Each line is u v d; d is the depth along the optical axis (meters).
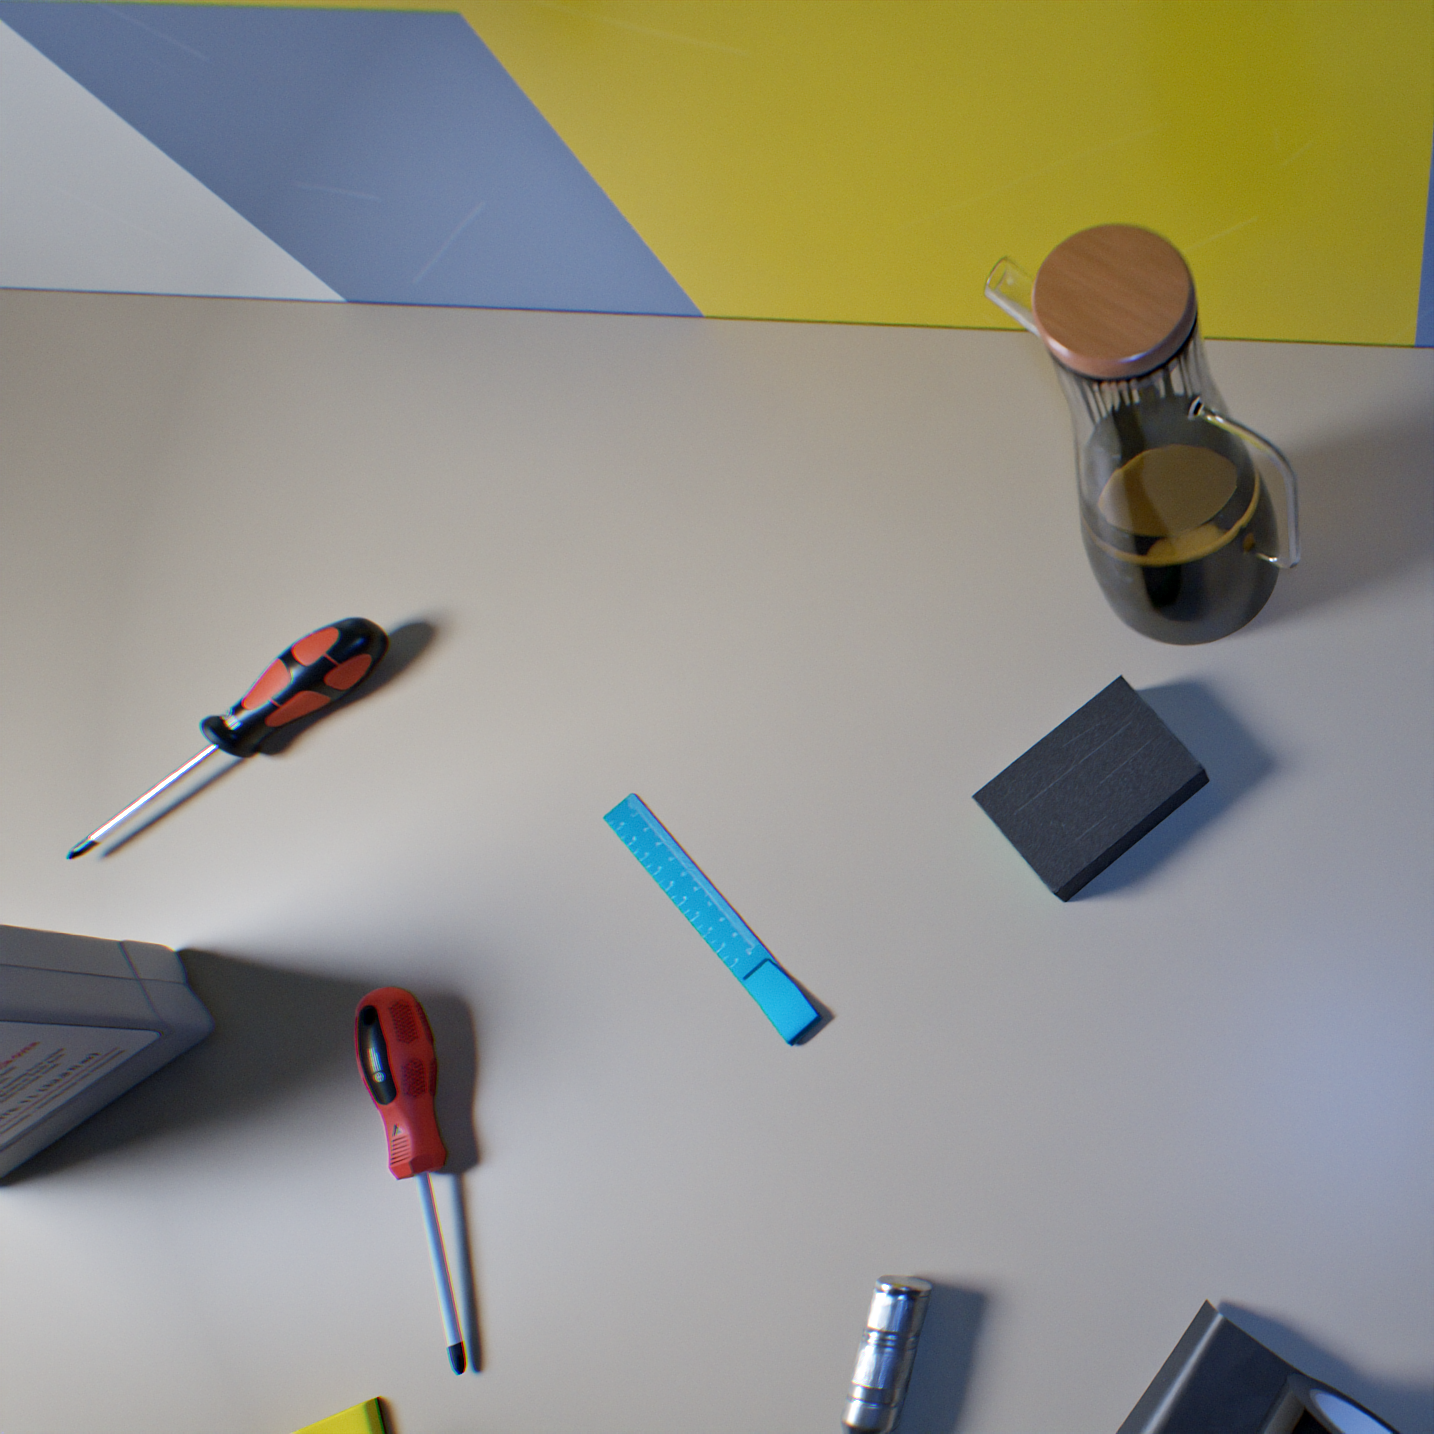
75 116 0.594
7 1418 0.576
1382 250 0.623
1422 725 0.642
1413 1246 0.577
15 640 0.678
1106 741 0.618
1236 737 0.643
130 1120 0.609
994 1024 0.609
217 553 0.687
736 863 0.634
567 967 0.623
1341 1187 0.585
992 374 0.702
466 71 0.550
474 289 0.707
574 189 0.620
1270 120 0.546
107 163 0.624
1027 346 0.706
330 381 0.714
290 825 0.646
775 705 0.655
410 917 0.631
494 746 0.654
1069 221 0.618
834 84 0.543
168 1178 0.602
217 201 0.647
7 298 0.735
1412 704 0.645
